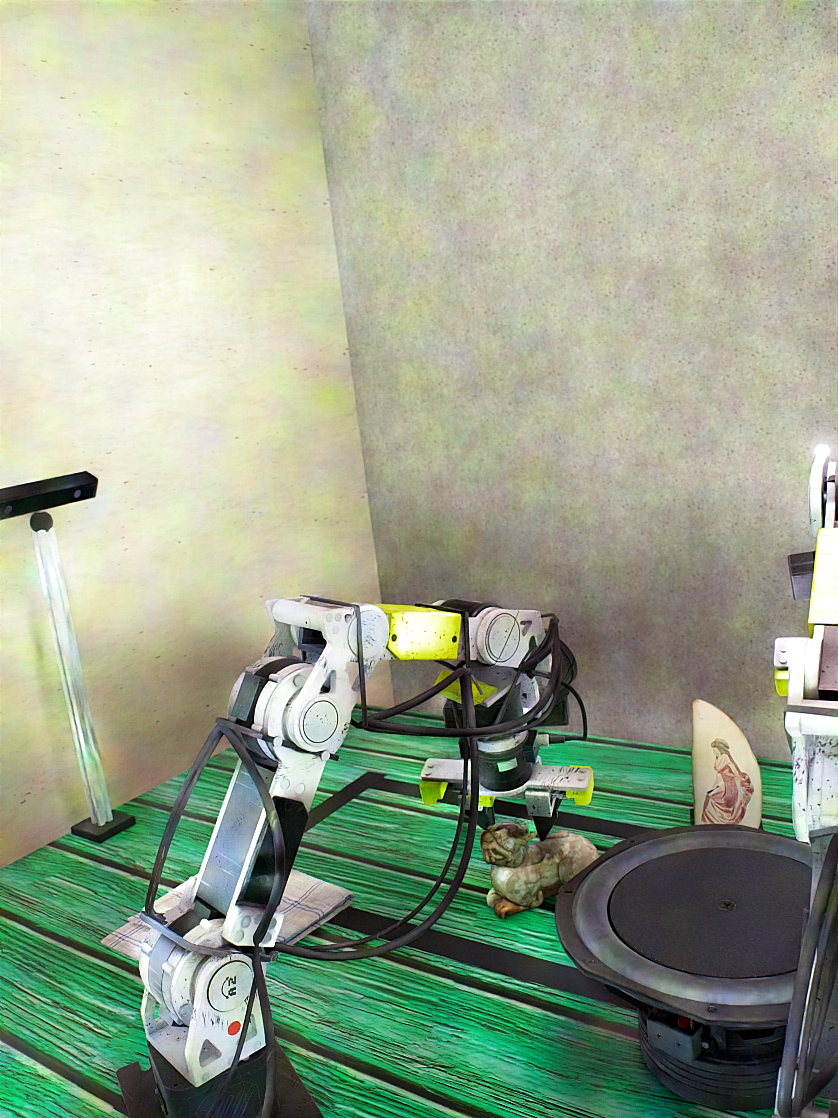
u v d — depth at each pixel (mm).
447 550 1719
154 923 697
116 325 1345
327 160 1672
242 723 727
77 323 1294
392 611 773
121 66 1333
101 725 1344
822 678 513
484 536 1666
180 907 720
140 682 1396
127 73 1341
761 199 1275
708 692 1489
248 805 725
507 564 1652
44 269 1251
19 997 910
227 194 1500
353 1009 843
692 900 726
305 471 1662
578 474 1533
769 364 1321
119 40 1328
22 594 1241
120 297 1348
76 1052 823
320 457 1692
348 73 1605
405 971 889
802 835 538
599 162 1392
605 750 1316
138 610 1390
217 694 1516
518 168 1468
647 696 1554
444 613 805
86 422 1311
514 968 874
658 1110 688
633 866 784
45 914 1058
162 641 1426
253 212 1546
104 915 1044
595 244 1426
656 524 1475
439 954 909
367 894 1029
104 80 1311
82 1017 871
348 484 1753
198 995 671
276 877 653
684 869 770
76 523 1304
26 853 1253
